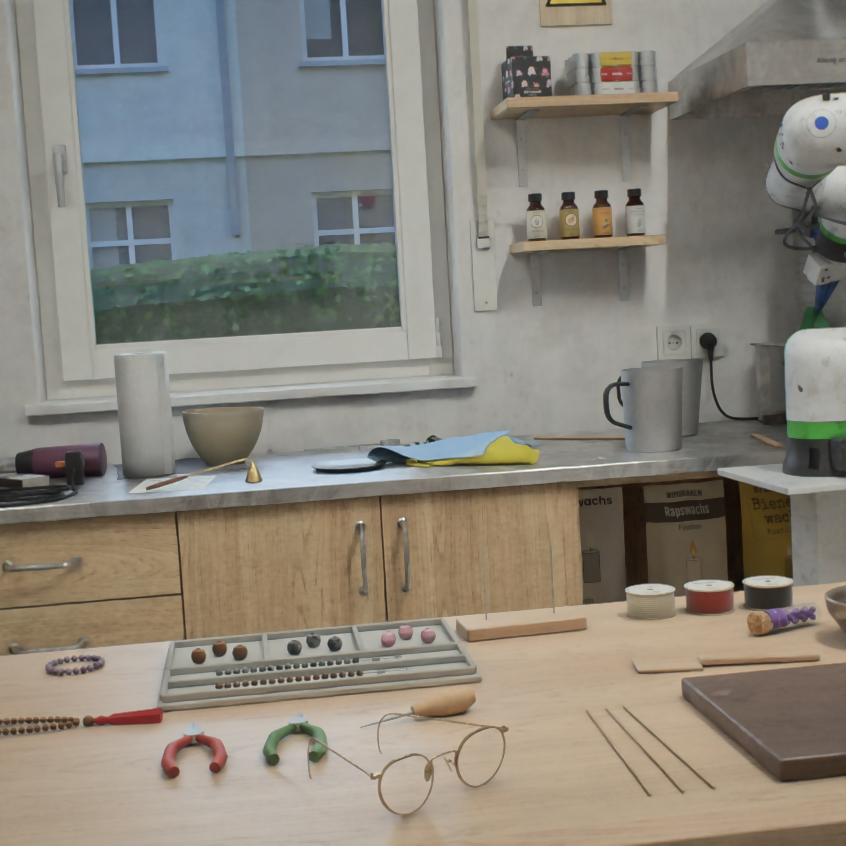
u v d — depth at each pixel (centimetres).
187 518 262.2
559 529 272.2
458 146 327.8
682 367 289.3
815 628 150.7
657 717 122.8
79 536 259.8
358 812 104.1
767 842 96.8
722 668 137.2
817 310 302.5
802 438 239.5
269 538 264.6
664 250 336.6
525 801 104.4
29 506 256.5
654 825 98.3
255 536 264.3
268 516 264.3
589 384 336.9
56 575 259.8
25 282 317.1
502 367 333.6
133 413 289.4
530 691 133.1
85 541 260.0
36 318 325.3
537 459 283.9
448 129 328.8
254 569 264.7
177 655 151.7
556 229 332.6
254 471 273.1
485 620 156.4
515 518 270.8
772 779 106.0
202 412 313.8
